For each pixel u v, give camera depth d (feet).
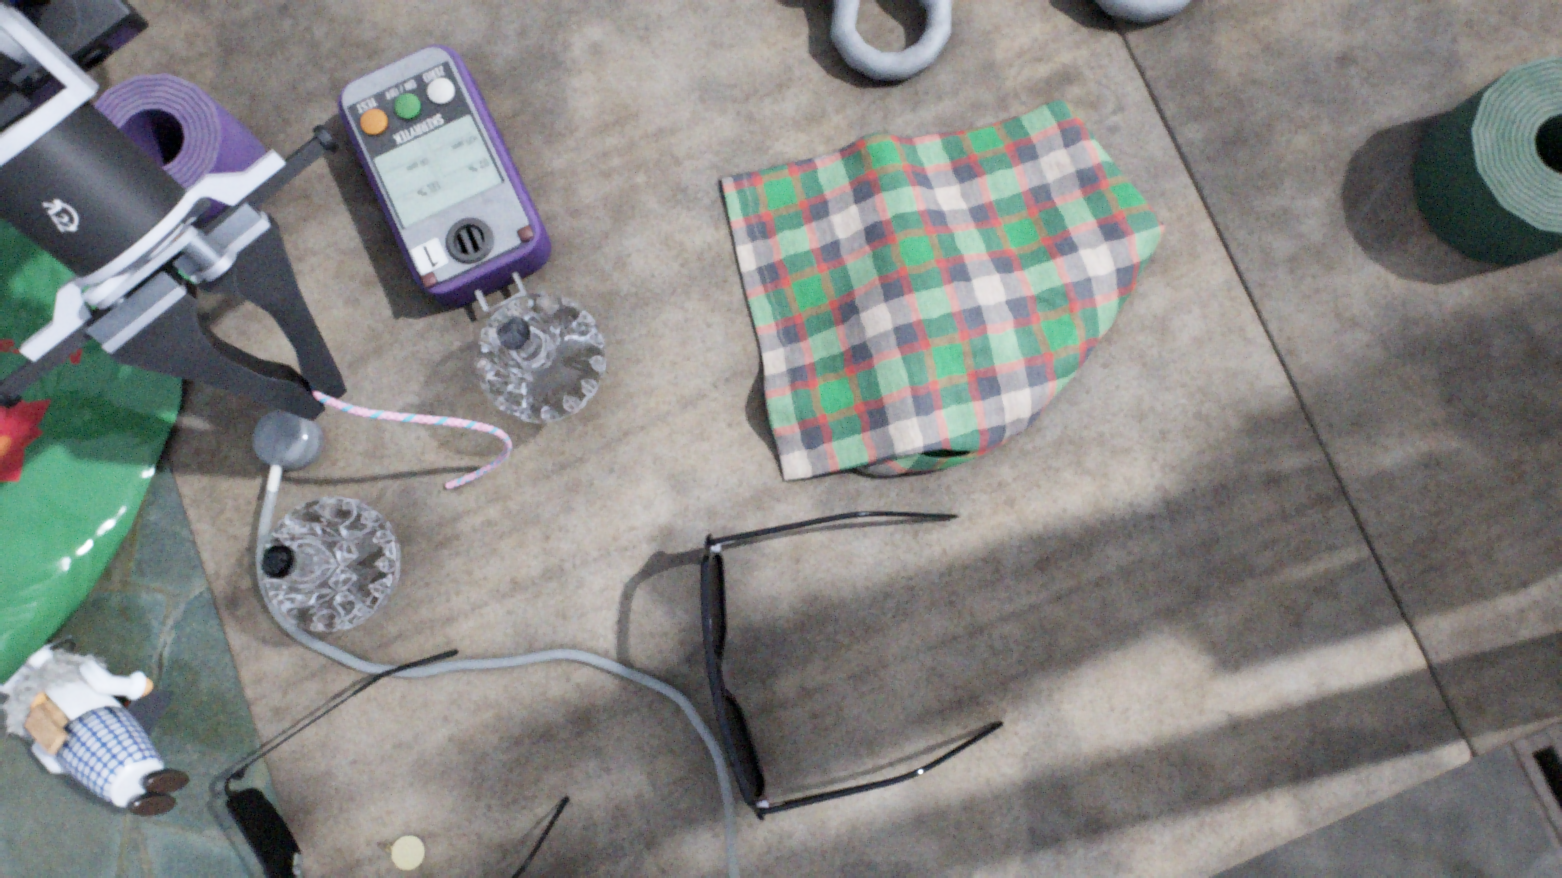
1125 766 1.657
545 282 1.773
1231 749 1.660
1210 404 1.742
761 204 1.786
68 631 1.684
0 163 1.104
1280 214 1.791
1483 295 1.770
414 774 1.655
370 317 1.764
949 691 1.674
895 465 1.680
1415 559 1.705
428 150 1.689
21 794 1.647
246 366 1.384
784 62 1.832
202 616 1.687
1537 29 1.840
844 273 1.726
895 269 1.678
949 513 1.716
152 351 1.305
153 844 1.635
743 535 1.578
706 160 1.805
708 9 1.847
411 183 1.680
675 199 1.795
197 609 1.689
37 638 1.566
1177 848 1.638
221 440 1.733
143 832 1.638
